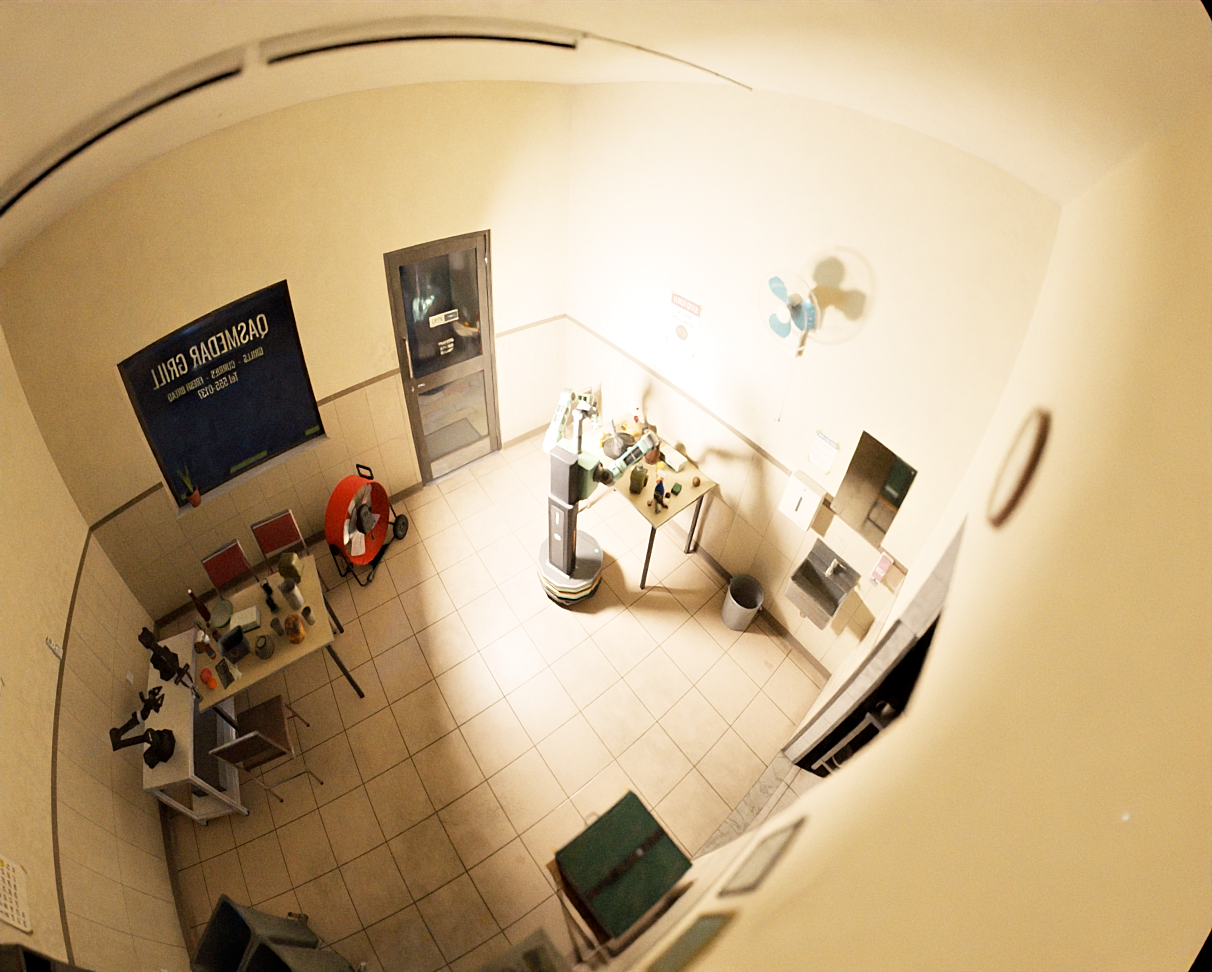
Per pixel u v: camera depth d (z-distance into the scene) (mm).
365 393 3348
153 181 1399
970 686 478
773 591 3188
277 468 3049
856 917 325
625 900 1338
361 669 2837
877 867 380
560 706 2815
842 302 2043
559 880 1694
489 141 2931
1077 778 129
